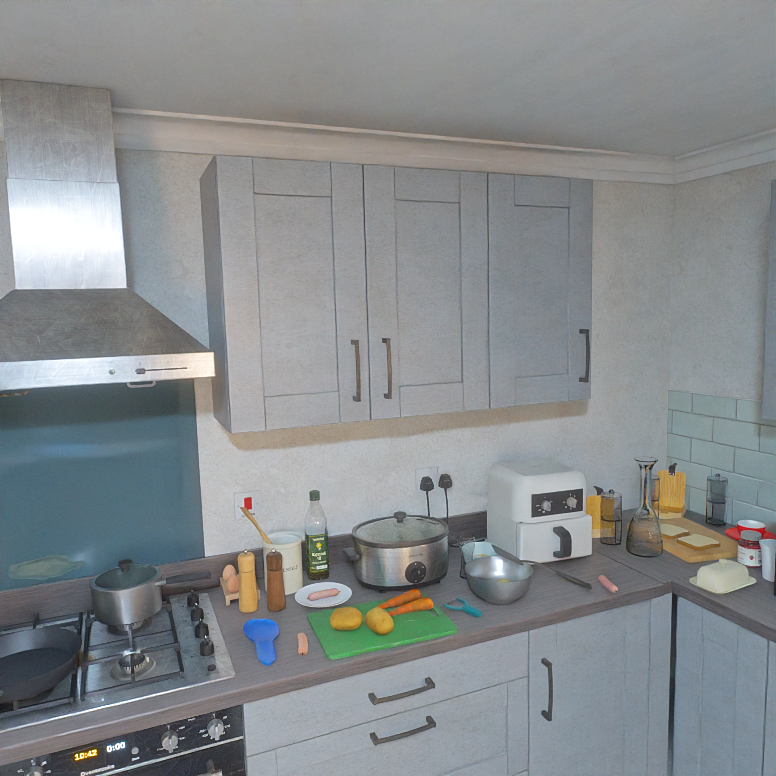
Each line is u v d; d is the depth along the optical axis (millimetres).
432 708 1717
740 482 2440
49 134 1556
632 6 1238
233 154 1944
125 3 1170
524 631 1786
